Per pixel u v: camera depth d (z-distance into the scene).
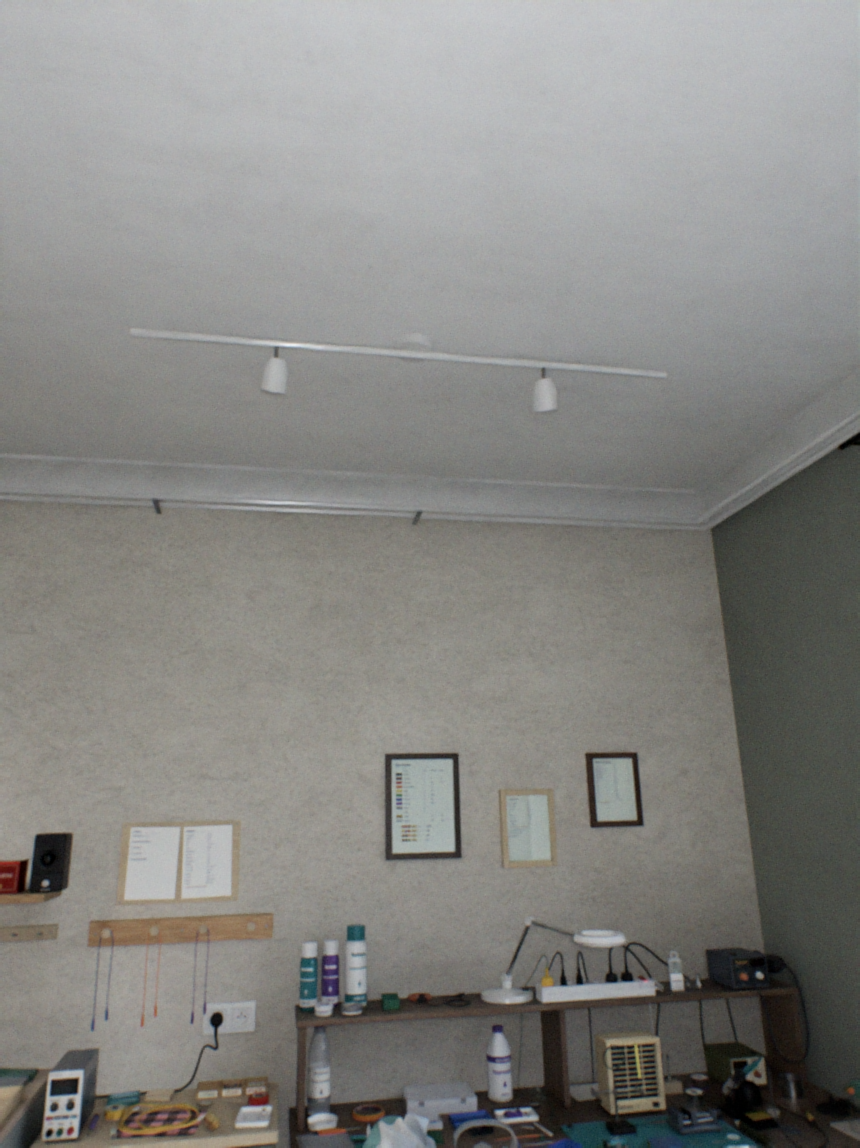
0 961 2.379
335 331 2.056
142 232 1.691
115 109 1.395
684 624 3.084
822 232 1.734
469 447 2.738
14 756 2.540
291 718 2.724
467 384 2.328
